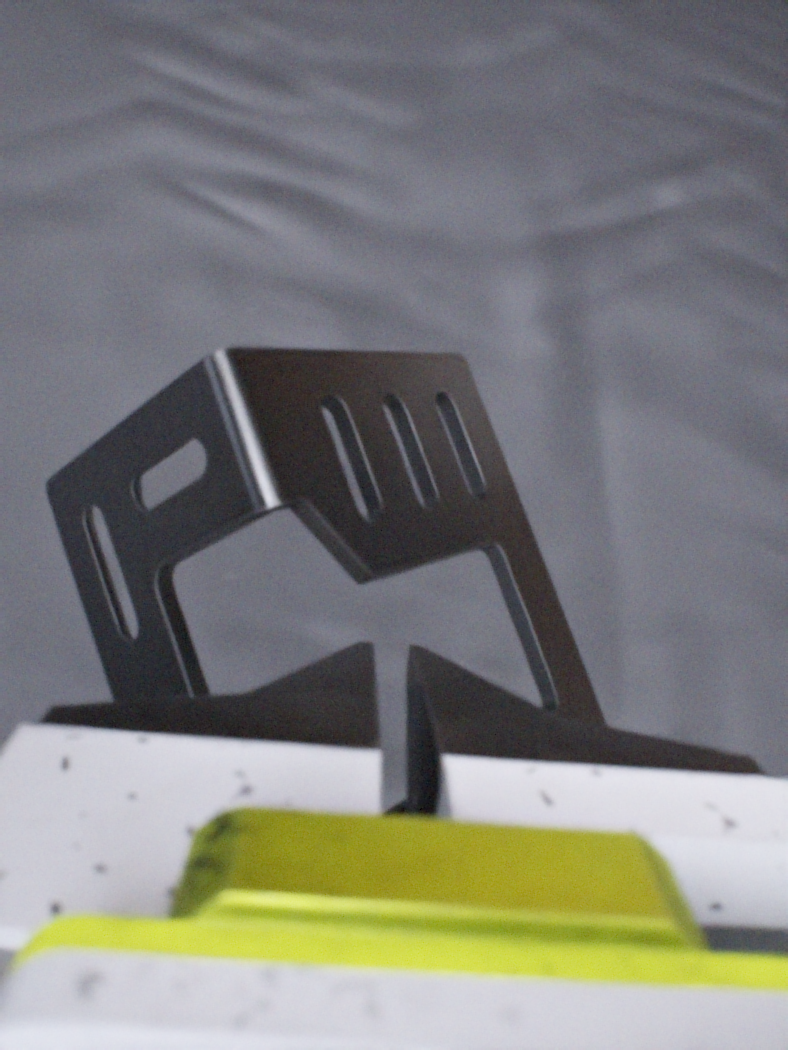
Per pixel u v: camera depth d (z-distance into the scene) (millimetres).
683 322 335
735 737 309
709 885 83
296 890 54
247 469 136
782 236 351
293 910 53
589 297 328
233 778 84
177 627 155
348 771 87
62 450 280
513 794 86
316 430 147
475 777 88
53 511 172
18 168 294
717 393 332
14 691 265
